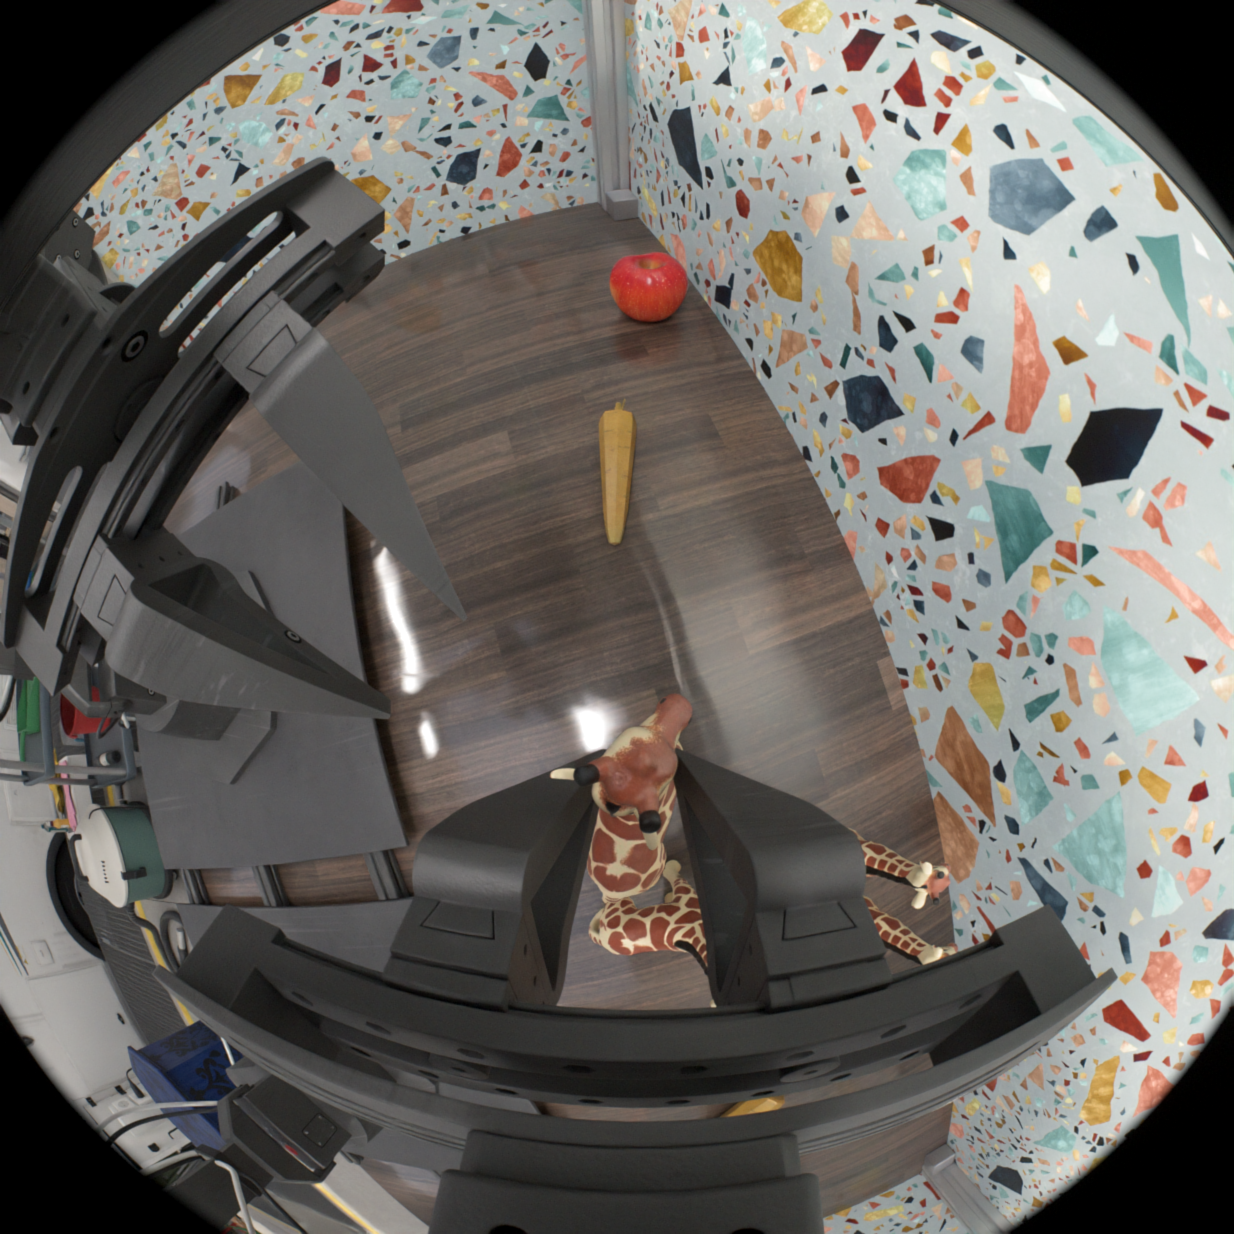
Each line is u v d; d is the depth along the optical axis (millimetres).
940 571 254
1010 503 177
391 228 437
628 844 147
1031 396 136
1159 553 88
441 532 381
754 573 362
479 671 352
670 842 318
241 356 63
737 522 373
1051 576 160
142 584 63
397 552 97
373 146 297
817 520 371
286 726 319
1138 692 108
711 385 407
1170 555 82
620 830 145
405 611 366
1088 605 138
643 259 374
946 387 191
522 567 370
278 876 309
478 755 337
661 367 414
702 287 429
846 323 249
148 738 318
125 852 680
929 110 78
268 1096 131
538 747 337
